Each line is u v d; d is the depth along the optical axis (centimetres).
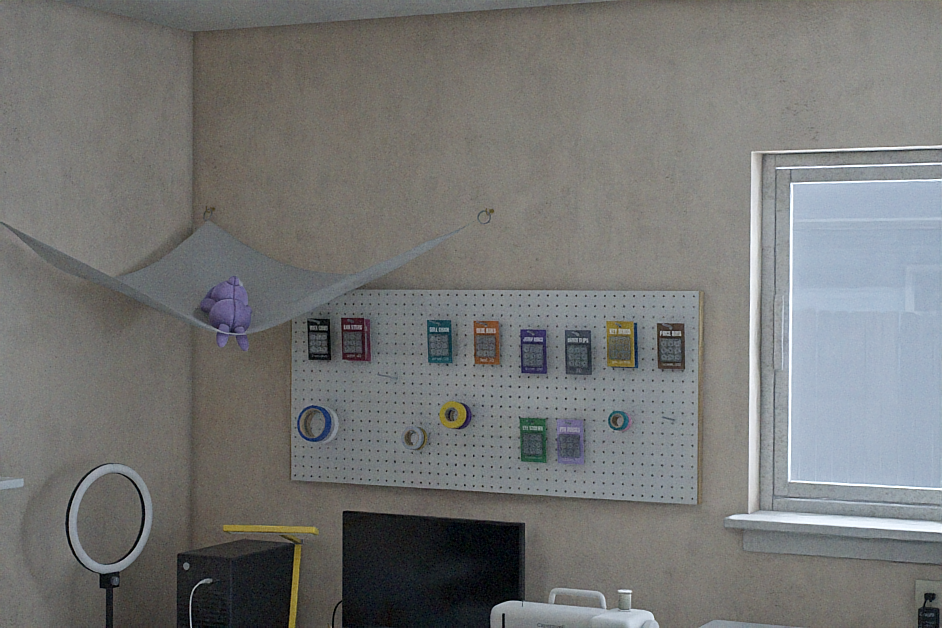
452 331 453.8
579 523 441.4
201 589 440.3
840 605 412.4
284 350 479.3
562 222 442.4
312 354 470.1
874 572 408.8
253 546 455.9
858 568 410.4
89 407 453.1
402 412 460.6
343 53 469.9
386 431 463.3
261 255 477.6
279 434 480.3
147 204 473.8
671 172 429.5
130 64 466.5
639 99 432.9
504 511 450.6
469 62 453.3
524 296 444.7
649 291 429.8
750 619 422.1
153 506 477.9
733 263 422.8
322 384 471.3
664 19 429.7
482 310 450.0
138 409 471.4
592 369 436.8
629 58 433.9
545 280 444.7
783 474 427.1
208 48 489.0
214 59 488.1
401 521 443.4
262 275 469.7
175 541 487.0
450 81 455.8
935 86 401.1
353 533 449.7
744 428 422.2
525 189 446.8
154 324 477.3
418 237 460.6
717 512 425.4
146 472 474.9
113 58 460.1
